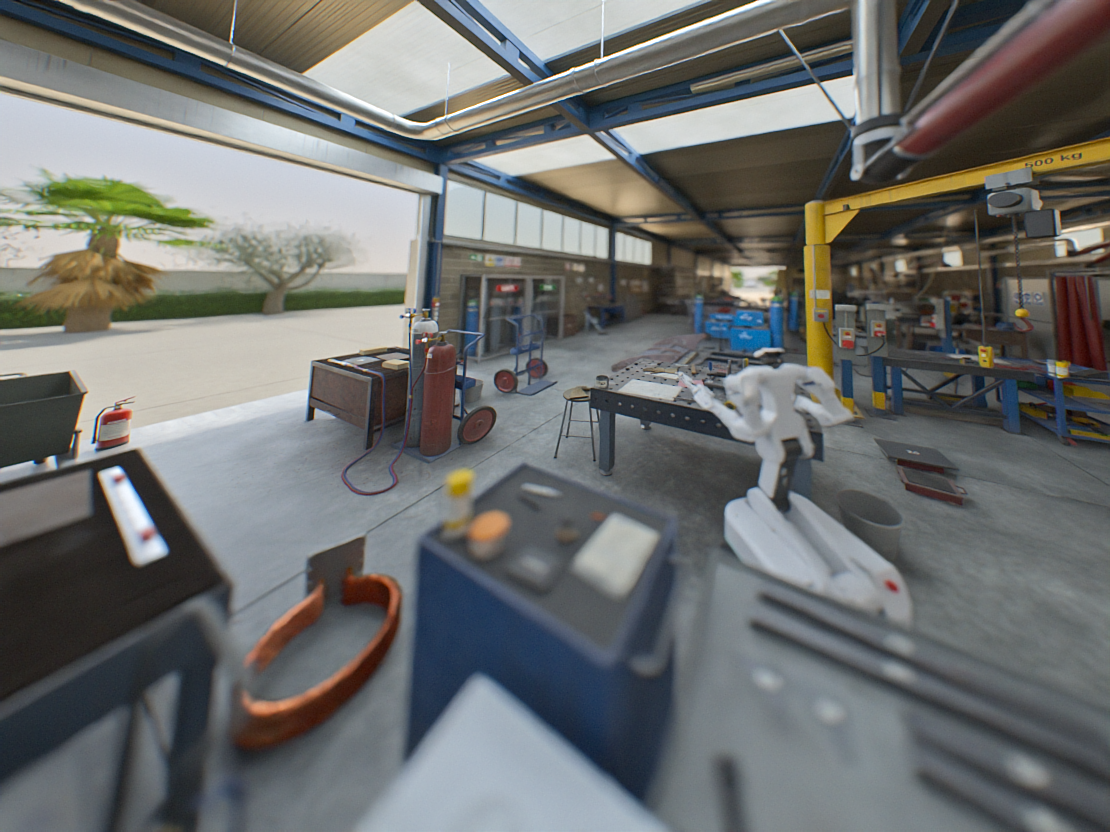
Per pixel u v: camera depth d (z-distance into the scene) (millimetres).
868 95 1467
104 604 782
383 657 1157
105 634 722
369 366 2996
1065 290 4760
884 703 634
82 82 2424
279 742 945
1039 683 659
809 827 489
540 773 512
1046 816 484
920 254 16012
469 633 748
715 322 7609
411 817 469
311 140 3625
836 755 564
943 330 4592
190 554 931
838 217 3647
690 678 671
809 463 1725
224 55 2059
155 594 813
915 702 636
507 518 948
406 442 2624
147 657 603
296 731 966
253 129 3221
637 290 13029
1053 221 2217
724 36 1833
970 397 3167
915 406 3445
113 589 823
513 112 2678
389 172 4358
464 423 2620
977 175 2613
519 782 503
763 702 634
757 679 667
